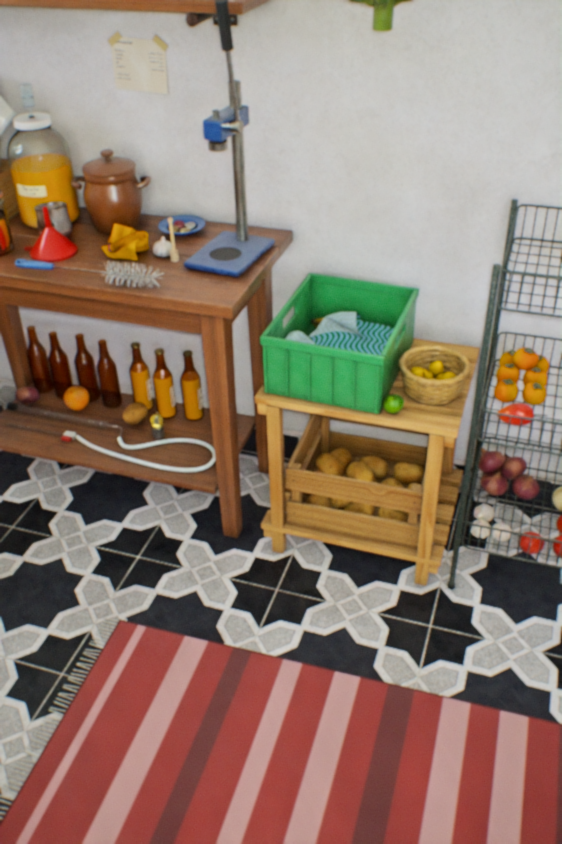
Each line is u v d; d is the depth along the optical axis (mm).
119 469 2327
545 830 1644
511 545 2297
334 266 2196
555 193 1905
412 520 2107
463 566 2237
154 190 2239
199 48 1978
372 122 1947
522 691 1913
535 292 2057
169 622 2104
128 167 2101
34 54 2124
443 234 2048
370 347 2073
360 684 1932
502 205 1960
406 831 1649
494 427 2323
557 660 1981
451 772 1748
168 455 2372
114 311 2015
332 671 1963
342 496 2121
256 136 2058
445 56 1814
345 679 1944
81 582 2223
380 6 1512
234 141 1924
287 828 1659
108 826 1671
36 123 2070
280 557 2281
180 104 2075
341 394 1934
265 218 2180
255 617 2110
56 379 2773
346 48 1870
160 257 2052
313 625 2085
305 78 1938
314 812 1685
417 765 1763
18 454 2686
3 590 2206
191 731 1842
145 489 2529
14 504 2487
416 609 2119
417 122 1913
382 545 2169
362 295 2163
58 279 1964
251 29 1914
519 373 2030
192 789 1731
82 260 2049
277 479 2133
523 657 1990
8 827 1674
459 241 2045
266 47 1926
